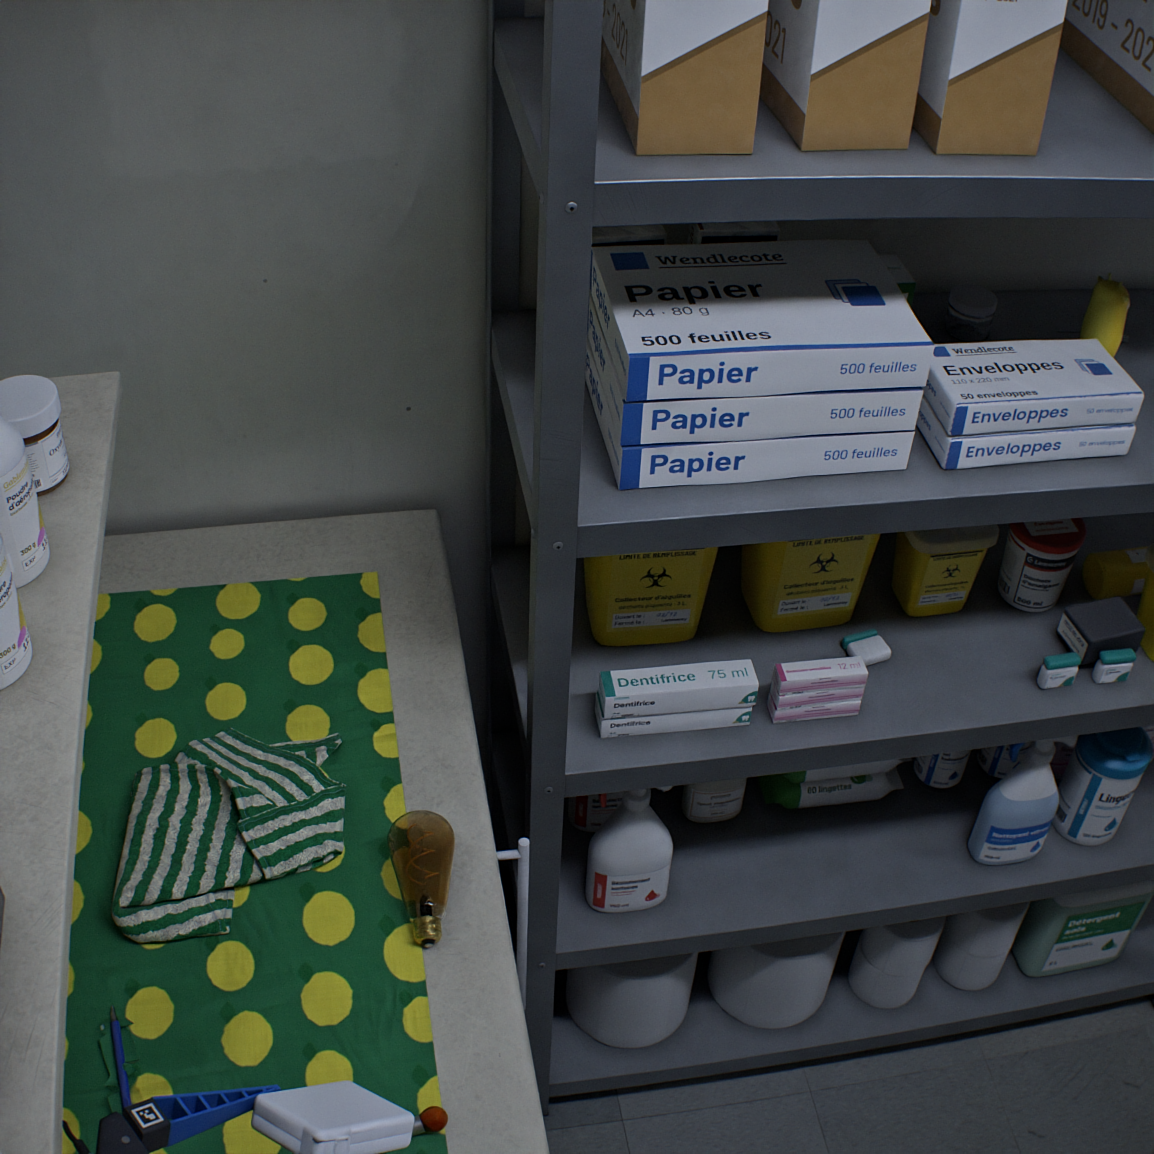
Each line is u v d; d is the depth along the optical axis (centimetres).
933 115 121.9
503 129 152.5
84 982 130.2
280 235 157.4
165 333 163.0
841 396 139.5
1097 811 196.4
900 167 120.2
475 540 191.4
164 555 175.8
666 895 194.3
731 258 147.8
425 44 145.3
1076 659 172.6
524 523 190.8
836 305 141.6
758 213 119.5
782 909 193.0
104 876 139.6
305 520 181.6
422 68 147.1
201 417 171.5
